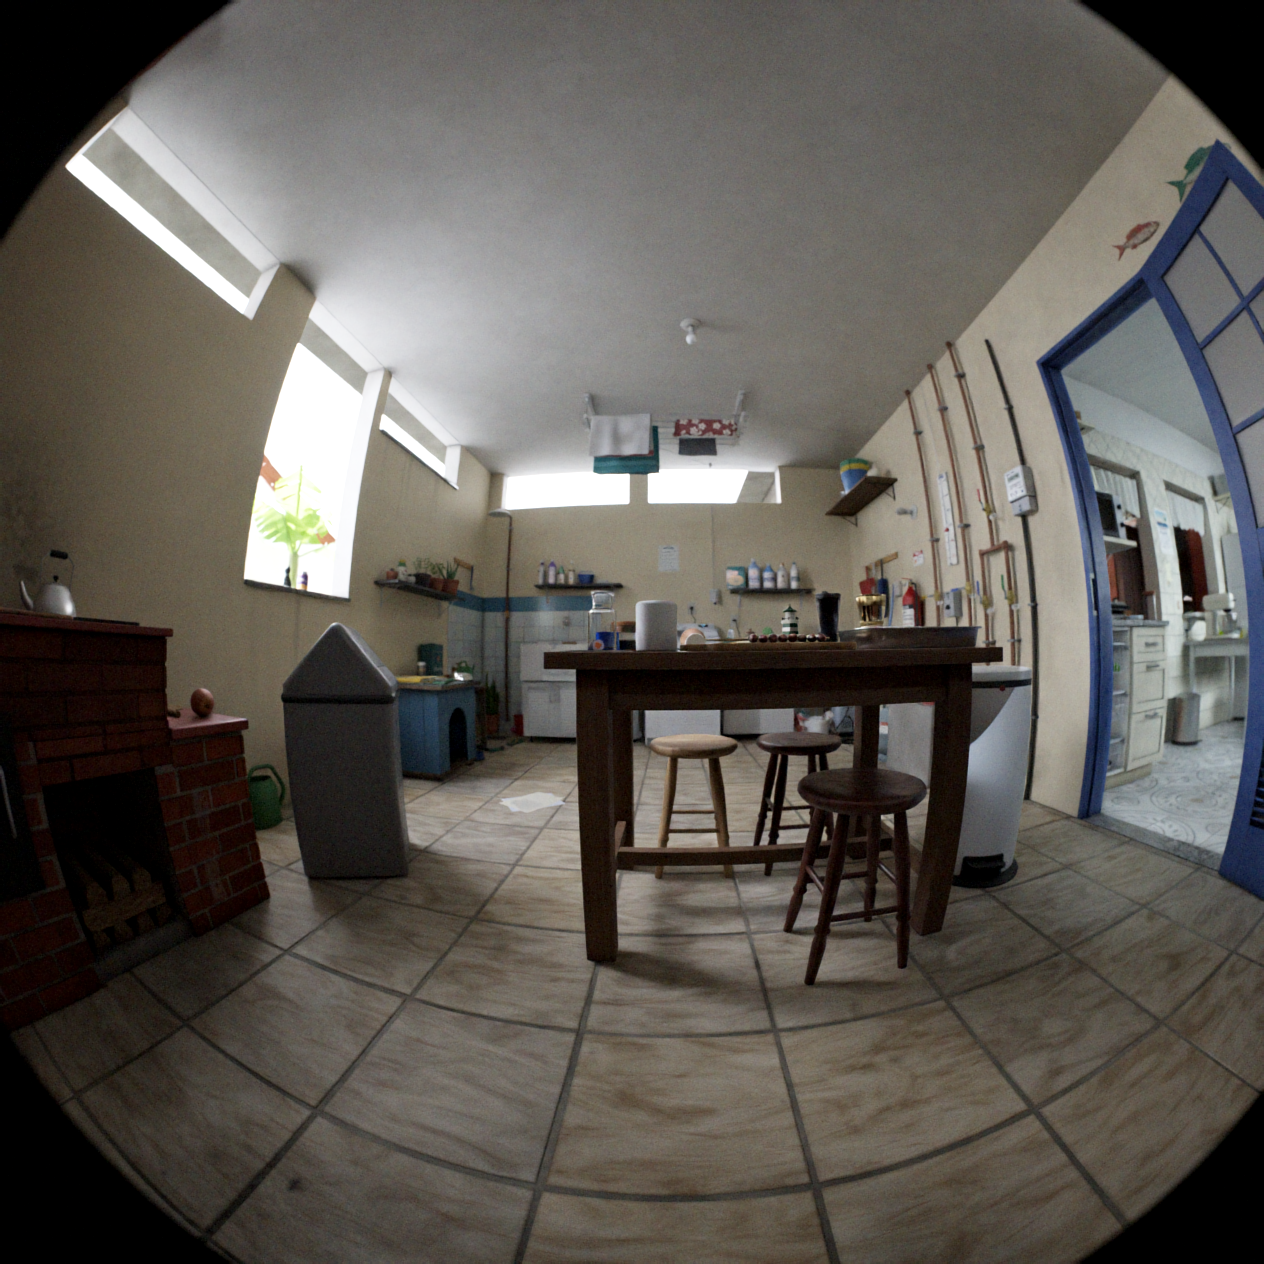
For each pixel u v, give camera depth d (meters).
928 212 1.169
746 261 1.708
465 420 3.238
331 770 1.142
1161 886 0.636
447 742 2.503
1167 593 1.967
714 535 4.282
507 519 4.370
